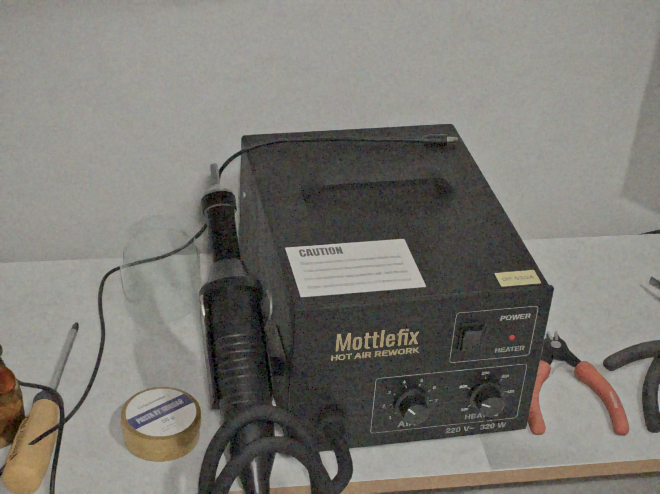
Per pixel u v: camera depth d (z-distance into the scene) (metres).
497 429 0.946
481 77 1.115
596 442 0.956
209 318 0.872
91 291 1.078
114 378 0.985
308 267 0.880
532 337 0.898
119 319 1.048
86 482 0.891
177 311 1.061
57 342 1.018
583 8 1.091
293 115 1.106
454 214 0.949
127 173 1.114
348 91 1.101
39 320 1.040
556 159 1.179
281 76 1.082
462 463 0.929
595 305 1.103
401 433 0.926
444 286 0.871
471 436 0.954
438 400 0.915
